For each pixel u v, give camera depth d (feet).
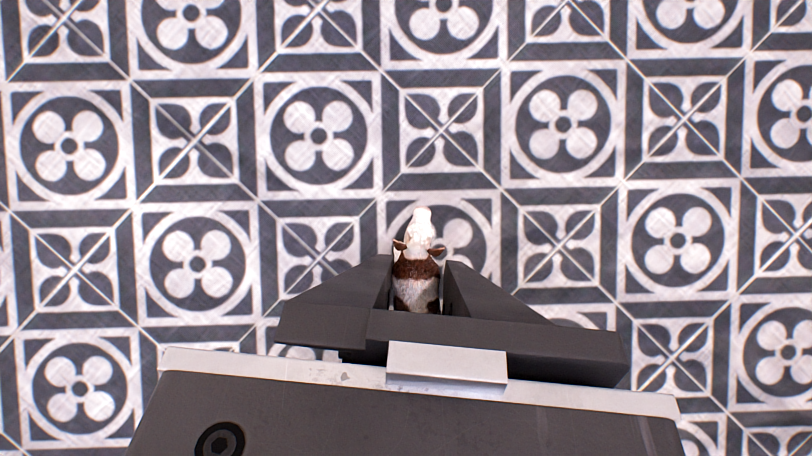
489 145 0.694
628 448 0.271
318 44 0.679
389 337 0.297
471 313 0.340
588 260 0.709
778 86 0.696
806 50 0.693
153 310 0.702
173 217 0.693
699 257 0.712
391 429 0.272
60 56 0.674
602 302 0.714
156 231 0.694
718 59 0.691
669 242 0.709
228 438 0.263
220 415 0.273
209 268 0.699
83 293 0.699
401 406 0.282
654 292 0.715
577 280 0.711
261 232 0.697
